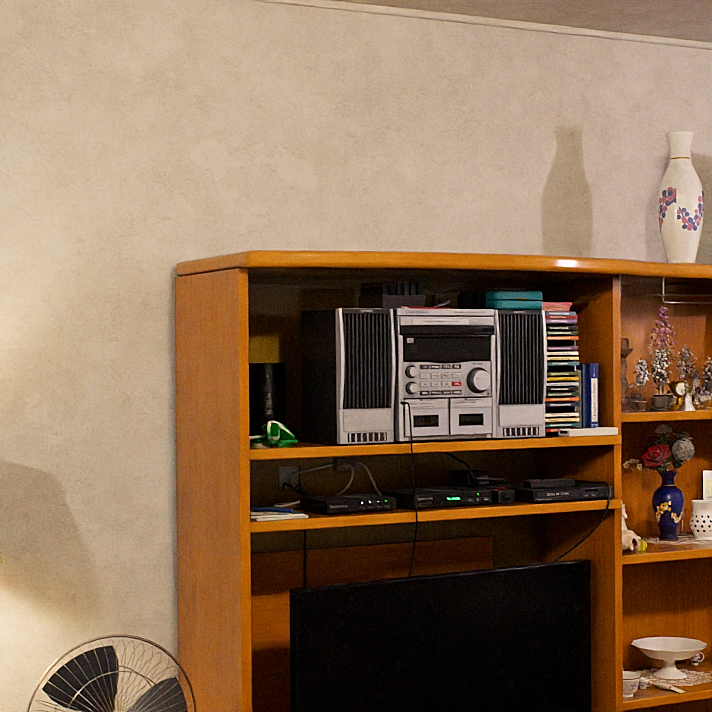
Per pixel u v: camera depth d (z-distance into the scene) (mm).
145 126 3884
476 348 3835
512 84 4393
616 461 4083
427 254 3592
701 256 4708
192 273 3794
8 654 3719
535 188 4428
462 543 4251
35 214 3753
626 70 4579
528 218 4416
